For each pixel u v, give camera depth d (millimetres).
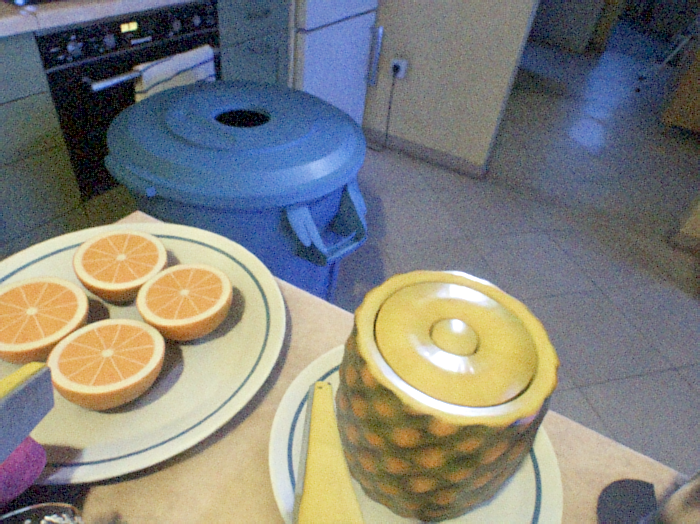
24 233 1249
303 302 455
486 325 270
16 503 296
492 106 2342
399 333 258
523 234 2213
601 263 2103
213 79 1526
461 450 228
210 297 383
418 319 268
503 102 2331
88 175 1344
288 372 392
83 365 323
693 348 1756
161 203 976
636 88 4119
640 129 3388
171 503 306
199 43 1508
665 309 1909
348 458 282
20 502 297
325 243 1176
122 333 352
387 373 237
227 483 319
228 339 402
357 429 261
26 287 371
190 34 1462
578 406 1504
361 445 263
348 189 1081
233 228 983
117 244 421
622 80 4256
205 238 479
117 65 1290
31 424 95
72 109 1228
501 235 2188
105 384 312
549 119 3353
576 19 4672
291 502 297
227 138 1030
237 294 441
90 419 335
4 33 1008
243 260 461
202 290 389
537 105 3541
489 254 2067
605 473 353
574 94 3823
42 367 100
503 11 2108
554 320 1793
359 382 249
